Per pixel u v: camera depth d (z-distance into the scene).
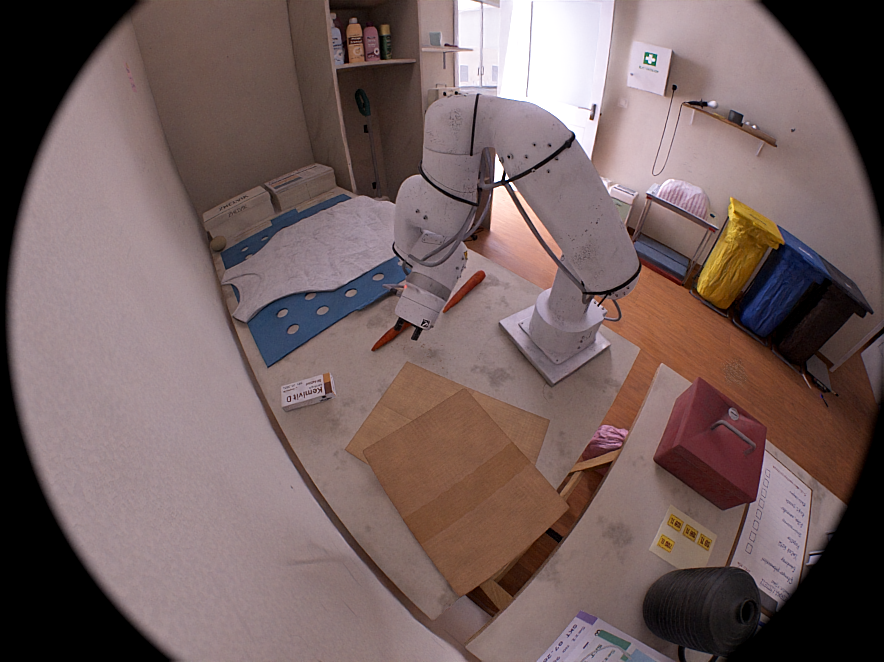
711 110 1.243
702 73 1.118
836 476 0.614
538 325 0.542
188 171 0.950
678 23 0.984
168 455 0.127
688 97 1.319
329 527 0.332
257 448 0.315
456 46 1.408
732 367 1.324
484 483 0.397
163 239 0.363
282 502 0.262
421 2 1.174
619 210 2.131
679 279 1.857
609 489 0.377
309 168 1.203
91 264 0.118
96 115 0.144
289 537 0.208
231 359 0.478
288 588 0.135
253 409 0.420
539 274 1.949
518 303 0.677
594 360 0.557
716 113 1.227
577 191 0.241
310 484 0.422
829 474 0.646
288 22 0.835
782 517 0.241
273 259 0.823
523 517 0.357
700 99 1.257
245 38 0.755
